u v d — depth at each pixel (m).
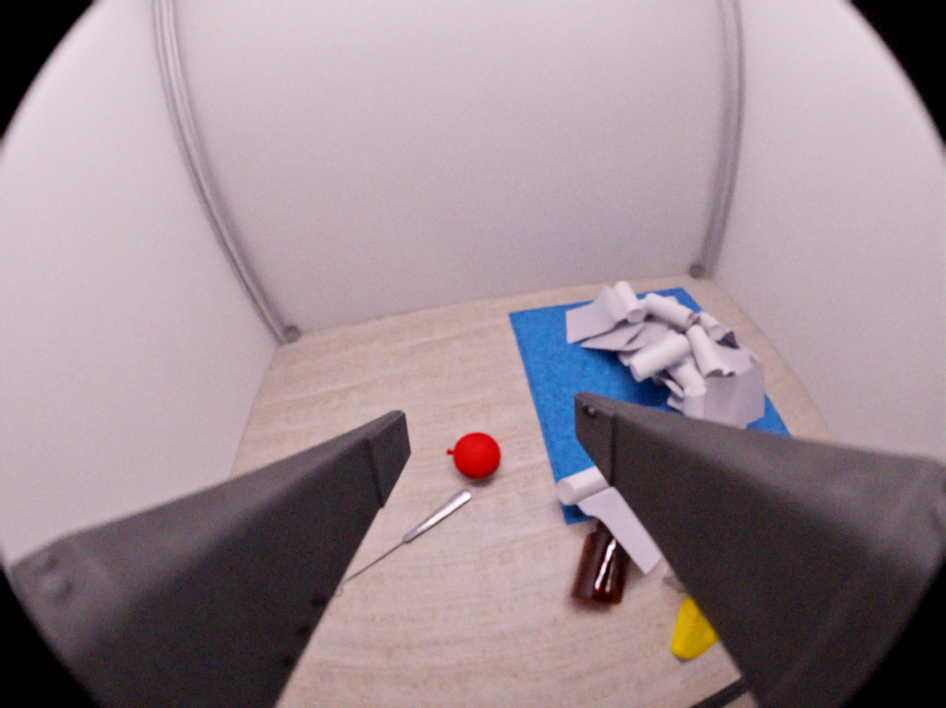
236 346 0.507
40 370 0.100
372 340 0.618
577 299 0.627
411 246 0.567
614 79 0.363
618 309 0.501
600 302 0.541
